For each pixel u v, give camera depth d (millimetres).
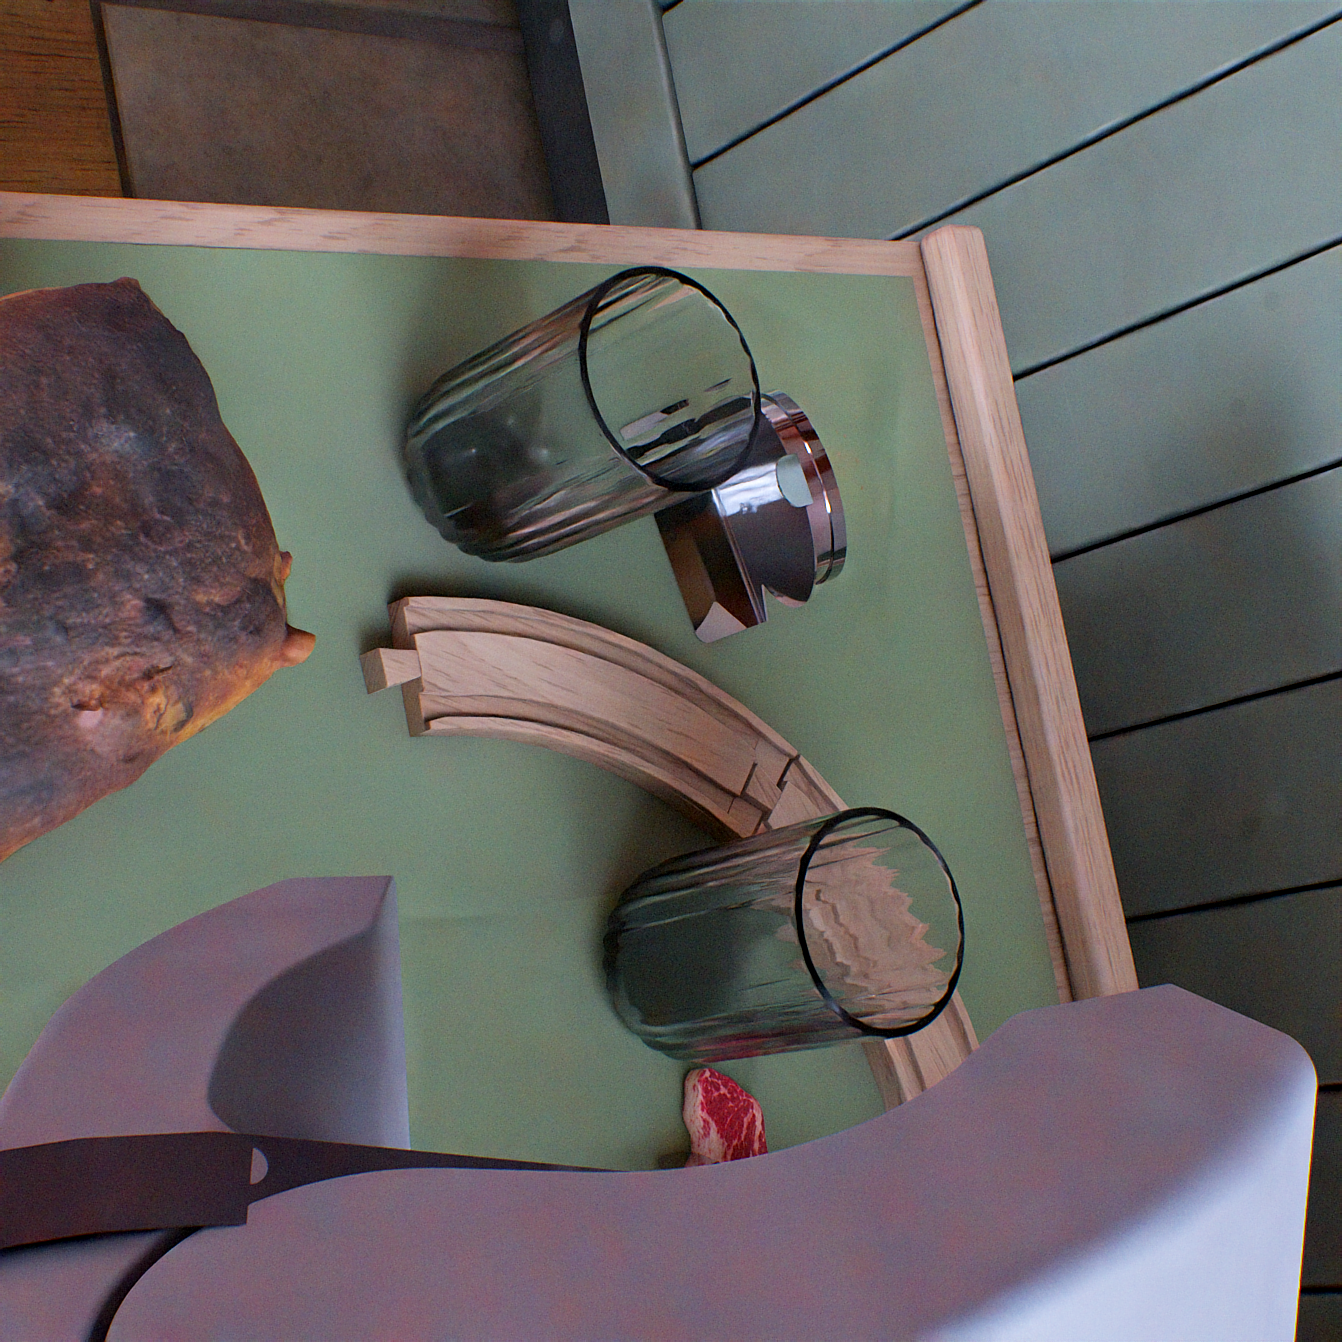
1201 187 1132
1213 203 1128
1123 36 1160
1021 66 1208
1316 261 1088
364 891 264
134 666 604
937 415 931
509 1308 179
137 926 690
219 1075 215
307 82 1487
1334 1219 1117
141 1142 198
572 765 793
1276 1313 231
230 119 1447
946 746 899
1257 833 1134
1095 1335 189
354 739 745
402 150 1520
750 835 821
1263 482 1118
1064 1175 197
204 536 621
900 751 884
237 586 630
